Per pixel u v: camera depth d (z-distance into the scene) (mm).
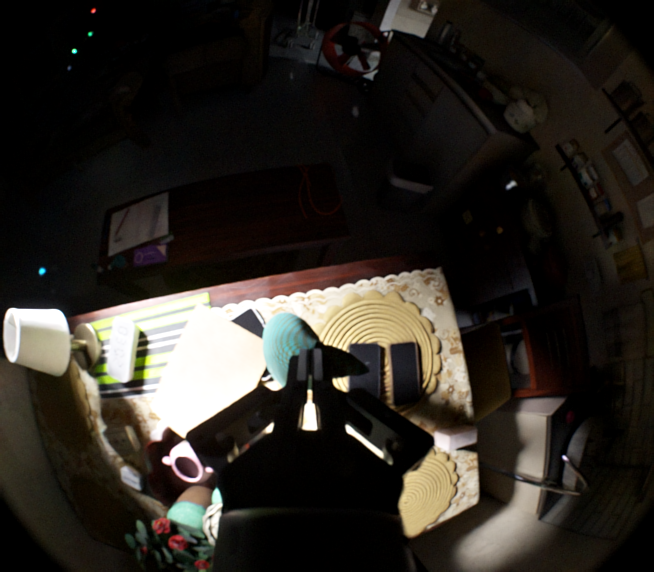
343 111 1848
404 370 578
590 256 791
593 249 763
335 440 101
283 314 391
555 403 750
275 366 268
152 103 1464
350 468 85
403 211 1614
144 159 1427
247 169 1529
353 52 1605
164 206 902
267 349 289
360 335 592
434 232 1641
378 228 1566
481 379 904
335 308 599
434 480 516
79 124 894
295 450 97
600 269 733
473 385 891
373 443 126
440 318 649
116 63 1169
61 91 1244
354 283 632
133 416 441
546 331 784
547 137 840
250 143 1594
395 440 106
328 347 193
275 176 1028
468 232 1345
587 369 565
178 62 1018
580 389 584
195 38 1231
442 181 1352
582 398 699
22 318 194
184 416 436
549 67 543
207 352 522
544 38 329
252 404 124
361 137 1778
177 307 538
